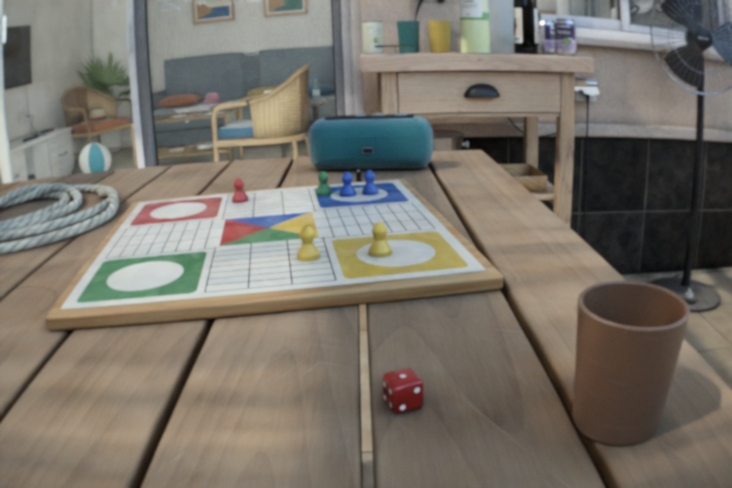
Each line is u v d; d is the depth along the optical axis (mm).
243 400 300
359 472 246
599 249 2360
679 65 1865
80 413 284
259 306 393
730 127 2203
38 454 247
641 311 267
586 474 231
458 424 274
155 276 435
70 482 231
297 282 415
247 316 395
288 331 373
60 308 383
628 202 2298
